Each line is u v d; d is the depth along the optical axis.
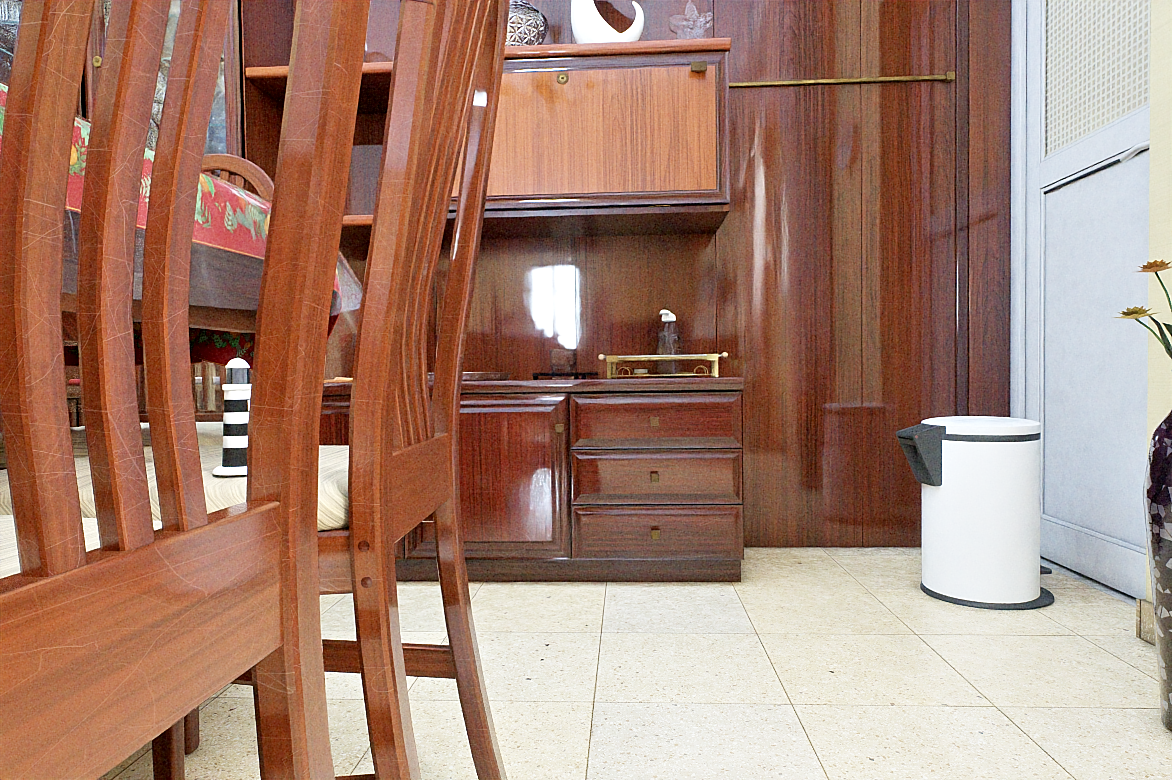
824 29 2.250
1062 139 2.018
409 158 0.586
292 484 0.409
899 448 2.275
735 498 1.872
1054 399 2.063
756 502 2.305
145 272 0.326
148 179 0.622
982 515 1.686
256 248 0.794
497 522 1.920
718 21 2.267
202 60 0.326
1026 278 2.178
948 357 2.258
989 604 1.687
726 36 2.267
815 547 2.300
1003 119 2.216
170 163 0.323
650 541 1.894
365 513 0.595
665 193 1.960
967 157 2.228
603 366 2.320
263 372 0.405
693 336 2.301
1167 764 1.019
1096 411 1.878
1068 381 1.996
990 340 2.237
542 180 1.979
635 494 1.892
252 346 1.215
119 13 0.284
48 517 0.257
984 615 1.644
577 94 1.967
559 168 1.976
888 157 2.250
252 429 0.407
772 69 2.262
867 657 1.413
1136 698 1.223
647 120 1.958
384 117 2.335
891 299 2.263
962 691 1.258
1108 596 1.768
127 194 0.297
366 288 0.590
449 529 0.884
